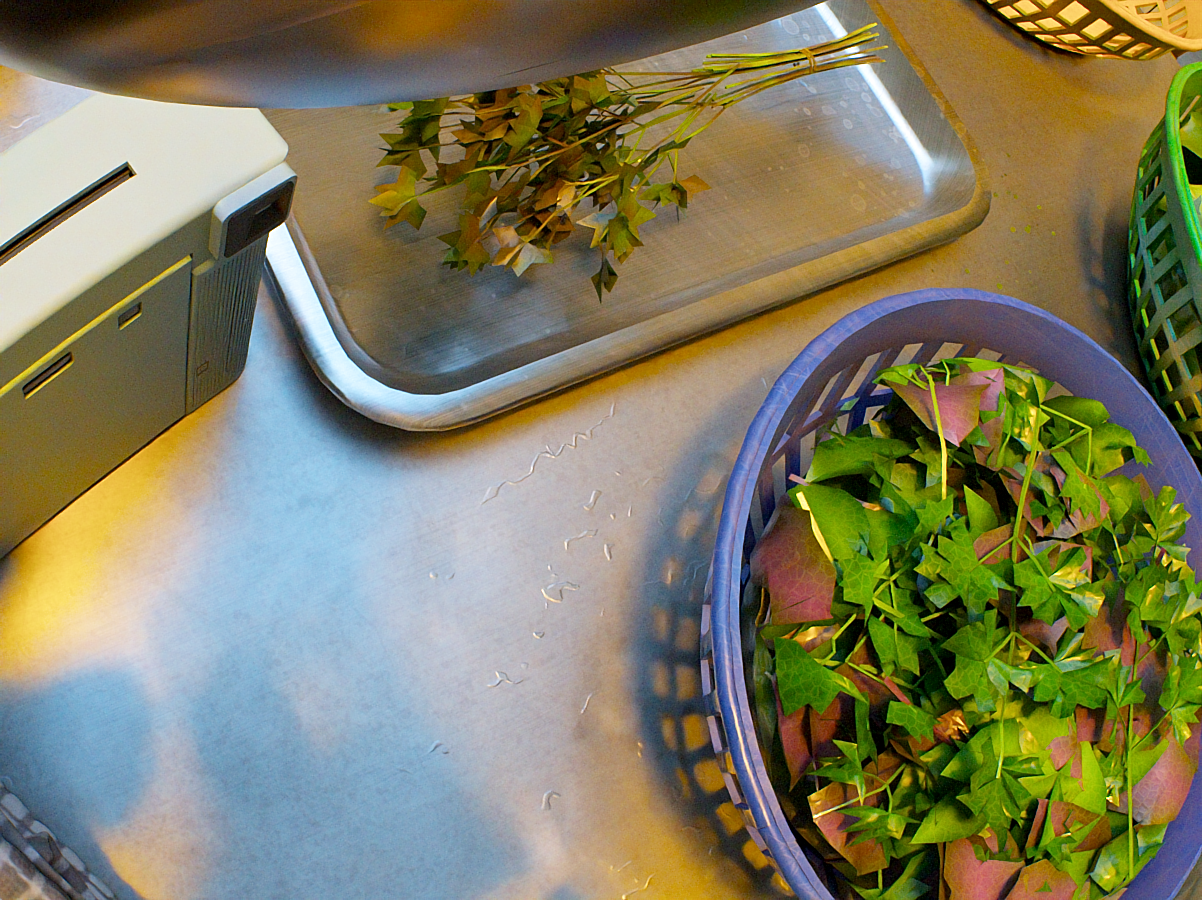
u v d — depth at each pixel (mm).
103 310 216
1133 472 380
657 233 404
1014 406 328
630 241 365
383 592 324
